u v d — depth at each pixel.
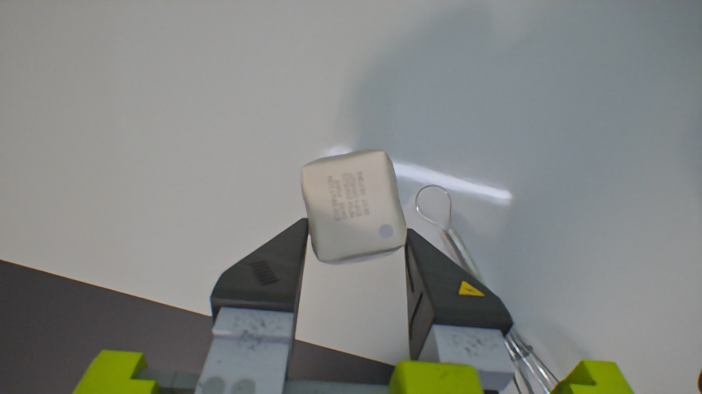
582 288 0.228
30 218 0.245
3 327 0.241
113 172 0.246
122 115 0.249
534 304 0.228
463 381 0.096
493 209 0.235
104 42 0.255
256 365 0.102
